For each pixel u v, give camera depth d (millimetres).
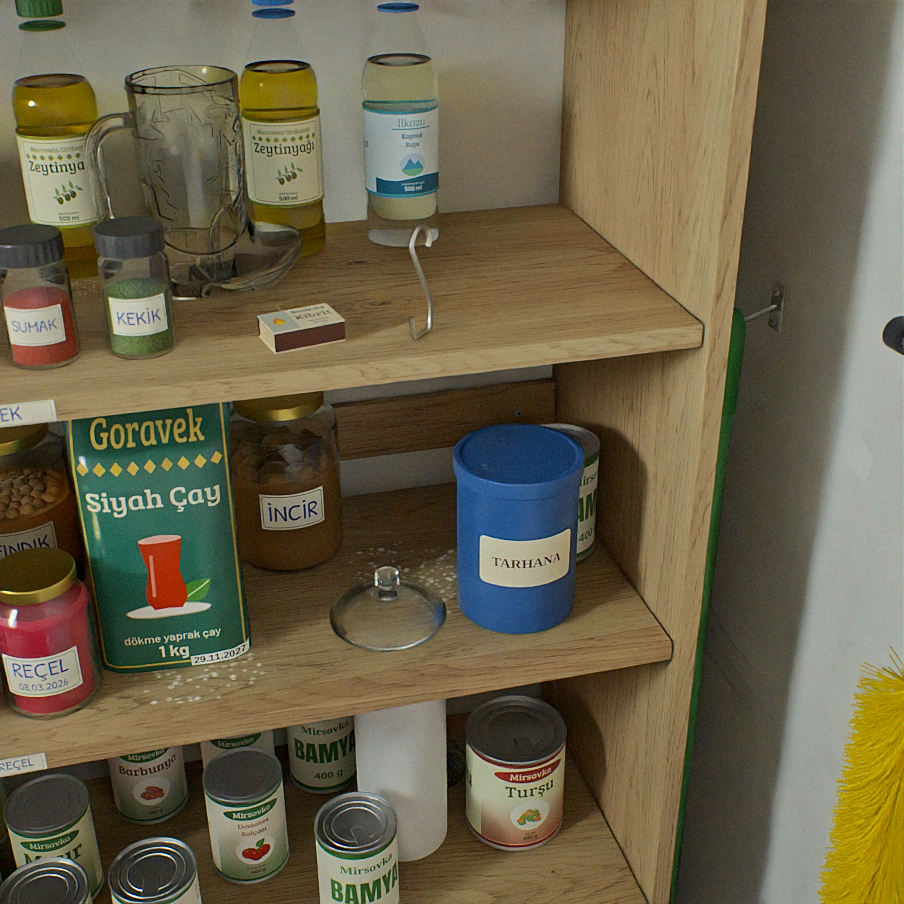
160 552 975
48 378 842
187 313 944
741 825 1332
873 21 922
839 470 1047
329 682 1012
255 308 953
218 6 1047
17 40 1019
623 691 1199
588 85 1089
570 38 1117
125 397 829
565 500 1021
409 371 875
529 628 1064
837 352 1027
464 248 1073
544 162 1185
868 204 957
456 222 1136
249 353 877
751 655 1256
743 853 1336
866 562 1024
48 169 955
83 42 1033
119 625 1001
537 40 1130
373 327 918
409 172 1034
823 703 1124
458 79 1127
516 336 902
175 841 1131
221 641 1027
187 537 974
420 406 1253
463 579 1074
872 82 932
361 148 1133
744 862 1337
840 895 940
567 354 901
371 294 977
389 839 1132
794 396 1105
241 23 1058
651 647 1052
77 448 941
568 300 964
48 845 1150
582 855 1256
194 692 1002
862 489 1016
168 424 956
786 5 1036
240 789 1189
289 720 989
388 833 1141
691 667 1067
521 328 915
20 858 1165
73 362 865
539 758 1210
